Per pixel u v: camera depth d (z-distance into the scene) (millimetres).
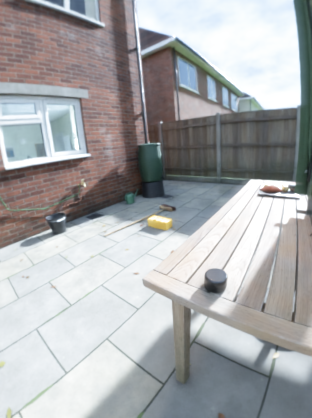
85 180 3210
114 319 1162
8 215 2275
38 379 749
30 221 2533
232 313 362
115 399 683
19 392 667
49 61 2336
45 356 885
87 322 1140
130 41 3454
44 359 866
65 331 1065
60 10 2207
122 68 3436
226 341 932
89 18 2591
